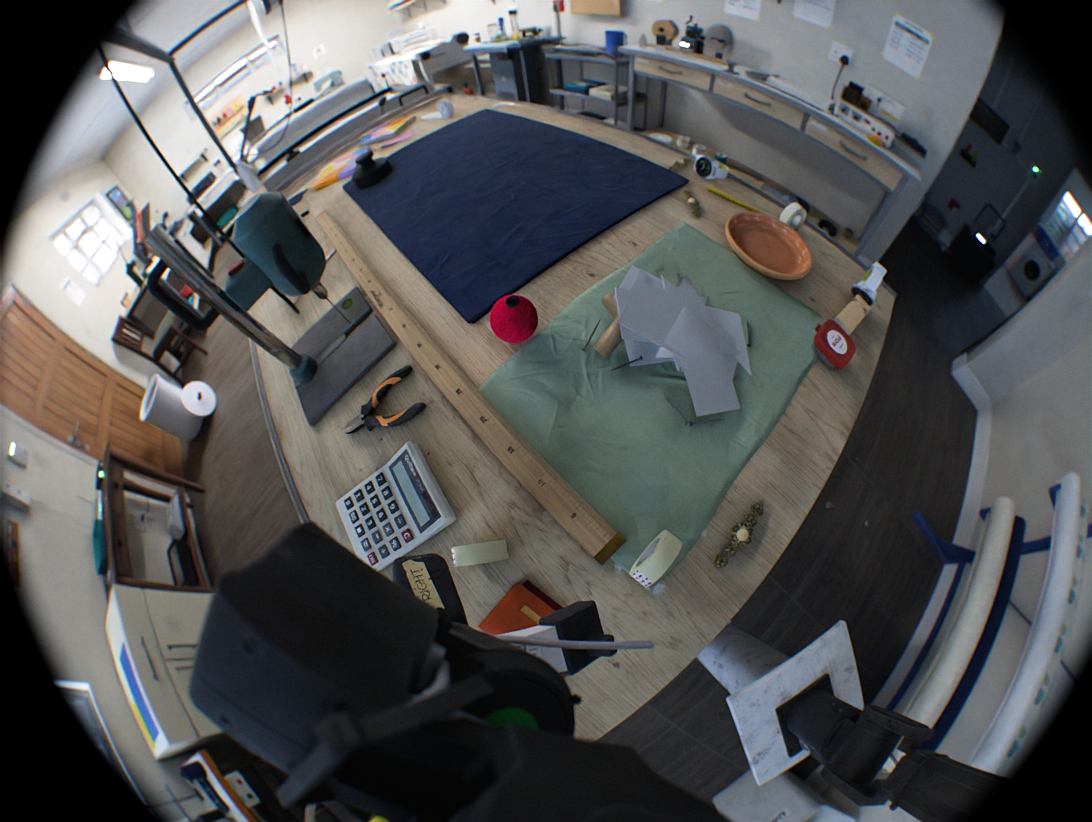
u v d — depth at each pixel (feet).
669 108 5.697
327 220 2.001
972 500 2.772
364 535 1.067
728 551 0.976
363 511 1.098
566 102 7.423
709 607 0.932
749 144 5.072
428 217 1.791
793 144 4.320
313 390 1.347
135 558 1.845
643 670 0.864
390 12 6.180
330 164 2.498
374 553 1.036
